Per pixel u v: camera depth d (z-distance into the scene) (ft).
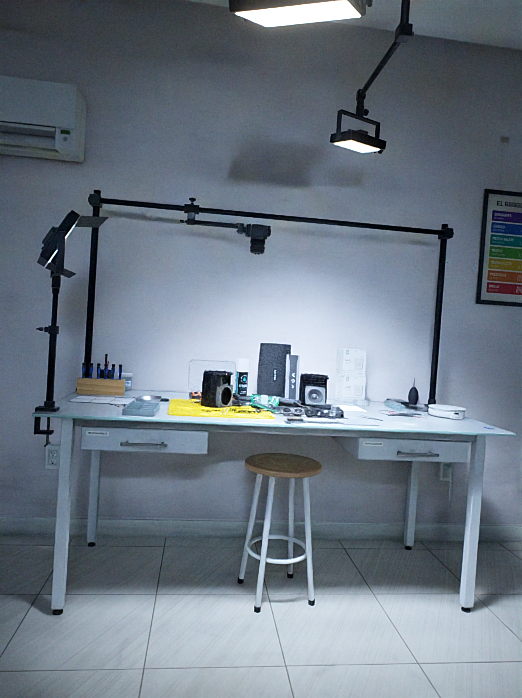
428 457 6.668
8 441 8.261
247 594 6.940
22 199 8.167
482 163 9.124
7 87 7.472
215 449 8.688
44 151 7.879
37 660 5.323
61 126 7.586
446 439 6.725
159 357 8.520
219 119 8.517
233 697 4.975
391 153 8.907
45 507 8.367
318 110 8.721
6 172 8.124
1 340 8.197
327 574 7.659
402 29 4.935
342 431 6.543
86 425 6.139
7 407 8.242
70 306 8.314
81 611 6.268
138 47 8.316
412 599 7.083
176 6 8.370
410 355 9.072
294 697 5.030
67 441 6.093
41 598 6.500
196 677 5.224
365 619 6.502
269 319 8.732
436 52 8.950
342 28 8.727
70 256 8.288
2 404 8.230
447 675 5.515
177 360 8.559
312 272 8.800
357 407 8.010
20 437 8.282
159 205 7.898
